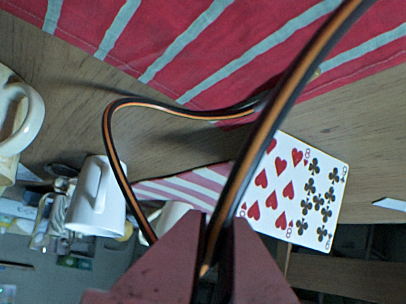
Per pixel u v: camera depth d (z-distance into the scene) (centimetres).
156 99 19.8
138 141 28.2
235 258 7.0
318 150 21.1
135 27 13.0
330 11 9.7
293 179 21.0
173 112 20.2
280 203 21.2
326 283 58.8
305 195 21.7
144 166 35.8
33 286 308.6
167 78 16.9
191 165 32.1
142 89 18.8
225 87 16.5
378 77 12.3
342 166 22.0
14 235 289.4
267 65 13.7
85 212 33.2
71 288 331.5
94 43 14.7
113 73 17.4
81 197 33.7
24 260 299.1
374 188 25.0
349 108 15.3
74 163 39.4
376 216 32.5
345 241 155.2
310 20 10.3
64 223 35.0
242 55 13.4
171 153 29.7
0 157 19.2
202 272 9.3
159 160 32.6
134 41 14.0
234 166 6.6
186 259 7.1
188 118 20.5
